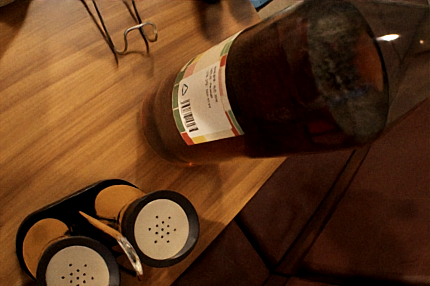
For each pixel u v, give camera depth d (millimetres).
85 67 302
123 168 315
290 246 813
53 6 286
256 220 756
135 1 338
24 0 269
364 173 849
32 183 264
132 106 326
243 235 734
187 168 355
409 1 1639
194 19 380
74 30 298
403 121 933
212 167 373
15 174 256
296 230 829
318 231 822
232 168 389
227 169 384
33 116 270
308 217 861
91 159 298
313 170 890
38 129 272
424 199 622
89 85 303
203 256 666
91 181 295
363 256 609
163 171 338
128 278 303
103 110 309
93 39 309
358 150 1034
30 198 261
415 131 849
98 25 313
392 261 548
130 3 335
